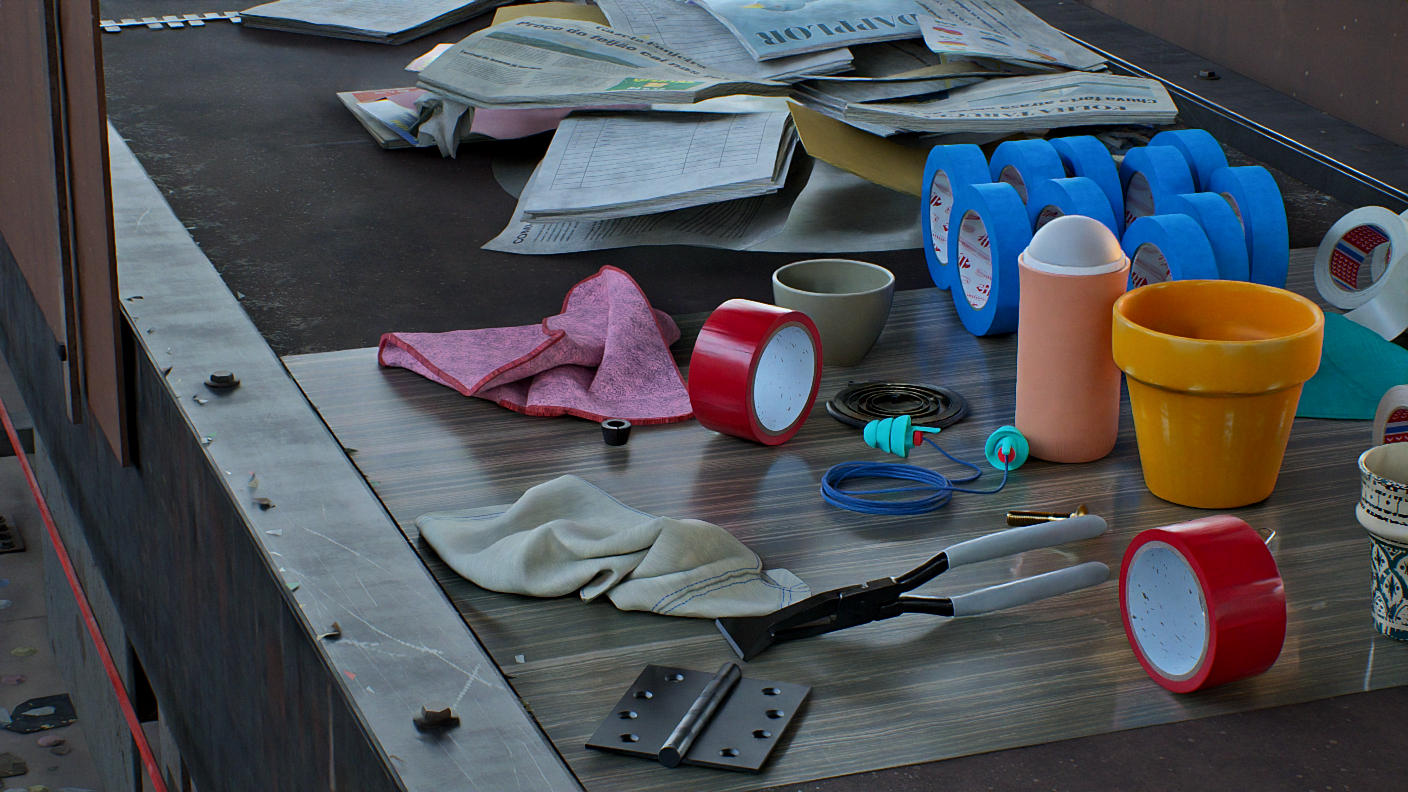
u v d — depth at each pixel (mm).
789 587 1940
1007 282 2368
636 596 1899
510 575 1925
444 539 1987
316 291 2541
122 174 2753
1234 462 2057
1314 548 2014
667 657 1846
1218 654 1755
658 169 2591
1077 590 1946
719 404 2163
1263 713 1776
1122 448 2191
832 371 2349
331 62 3322
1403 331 2447
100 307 2391
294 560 1899
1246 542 1776
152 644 2421
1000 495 2103
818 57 2981
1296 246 2673
